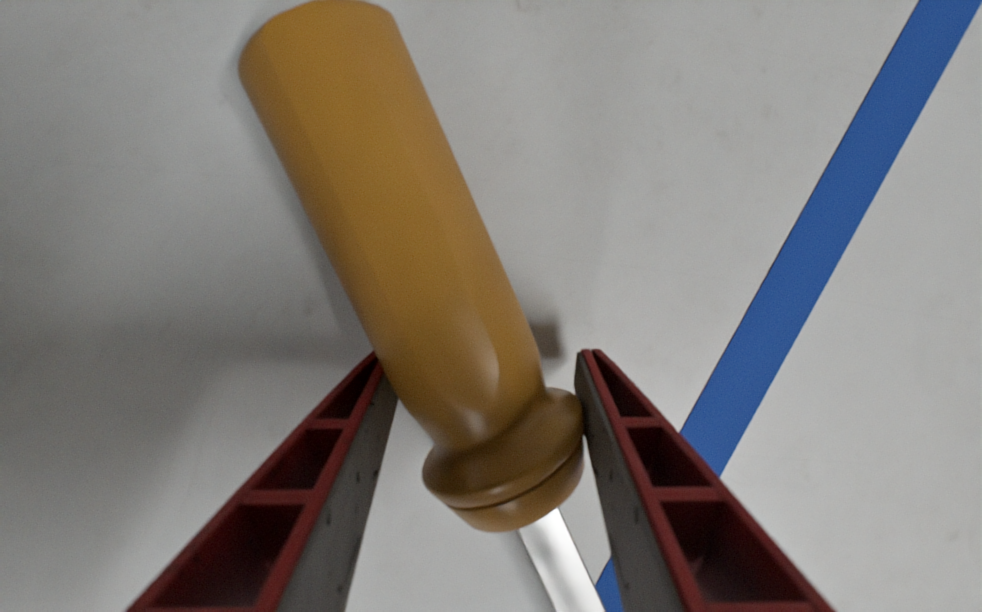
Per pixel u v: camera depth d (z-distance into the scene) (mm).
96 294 97
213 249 98
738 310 109
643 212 106
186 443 99
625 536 59
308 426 68
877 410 113
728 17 107
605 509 69
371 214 66
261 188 99
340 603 58
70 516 98
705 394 109
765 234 109
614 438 67
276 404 101
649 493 55
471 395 71
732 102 107
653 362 108
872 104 110
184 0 96
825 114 109
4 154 94
